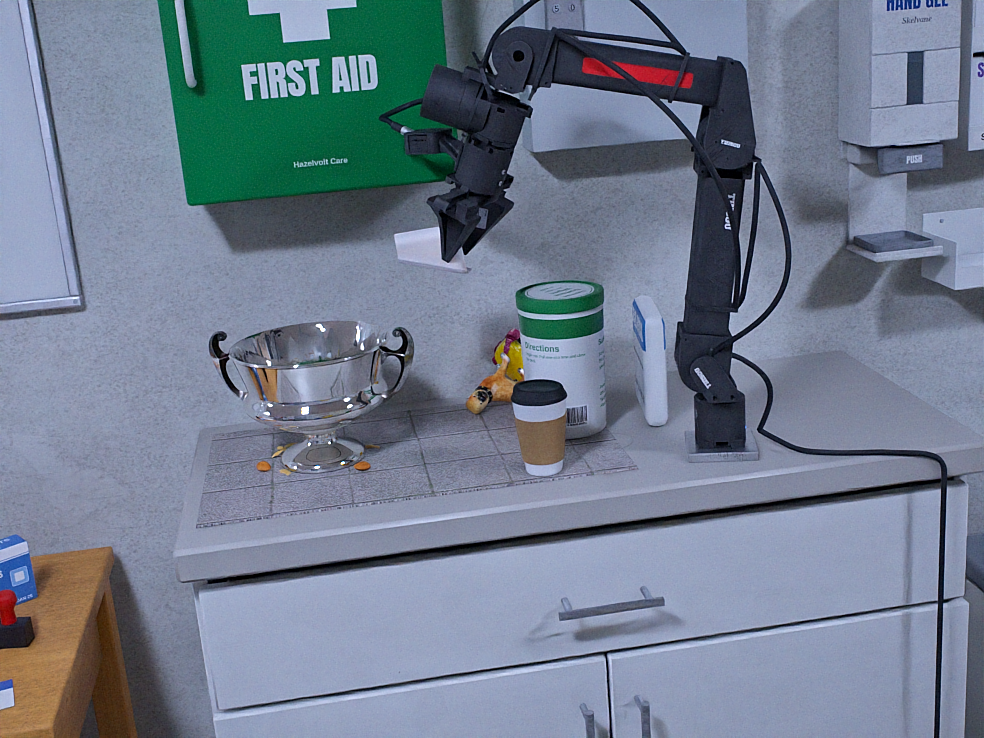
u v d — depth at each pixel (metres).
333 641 1.400
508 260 1.728
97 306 1.652
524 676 1.453
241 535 1.349
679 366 1.427
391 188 1.674
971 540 1.857
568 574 1.426
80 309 1.649
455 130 1.549
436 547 1.371
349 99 1.509
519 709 1.463
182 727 1.837
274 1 1.465
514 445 1.547
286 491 1.456
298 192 1.529
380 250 1.694
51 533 1.725
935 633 1.532
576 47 1.307
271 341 1.585
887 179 1.782
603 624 1.451
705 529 1.440
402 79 1.513
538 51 1.336
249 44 1.473
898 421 1.536
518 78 1.338
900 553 1.492
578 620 1.445
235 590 1.364
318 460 1.509
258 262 1.671
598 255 1.748
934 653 1.539
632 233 1.747
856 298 1.831
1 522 1.709
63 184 1.603
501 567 1.410
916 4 1.611
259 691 1.402
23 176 1.581
